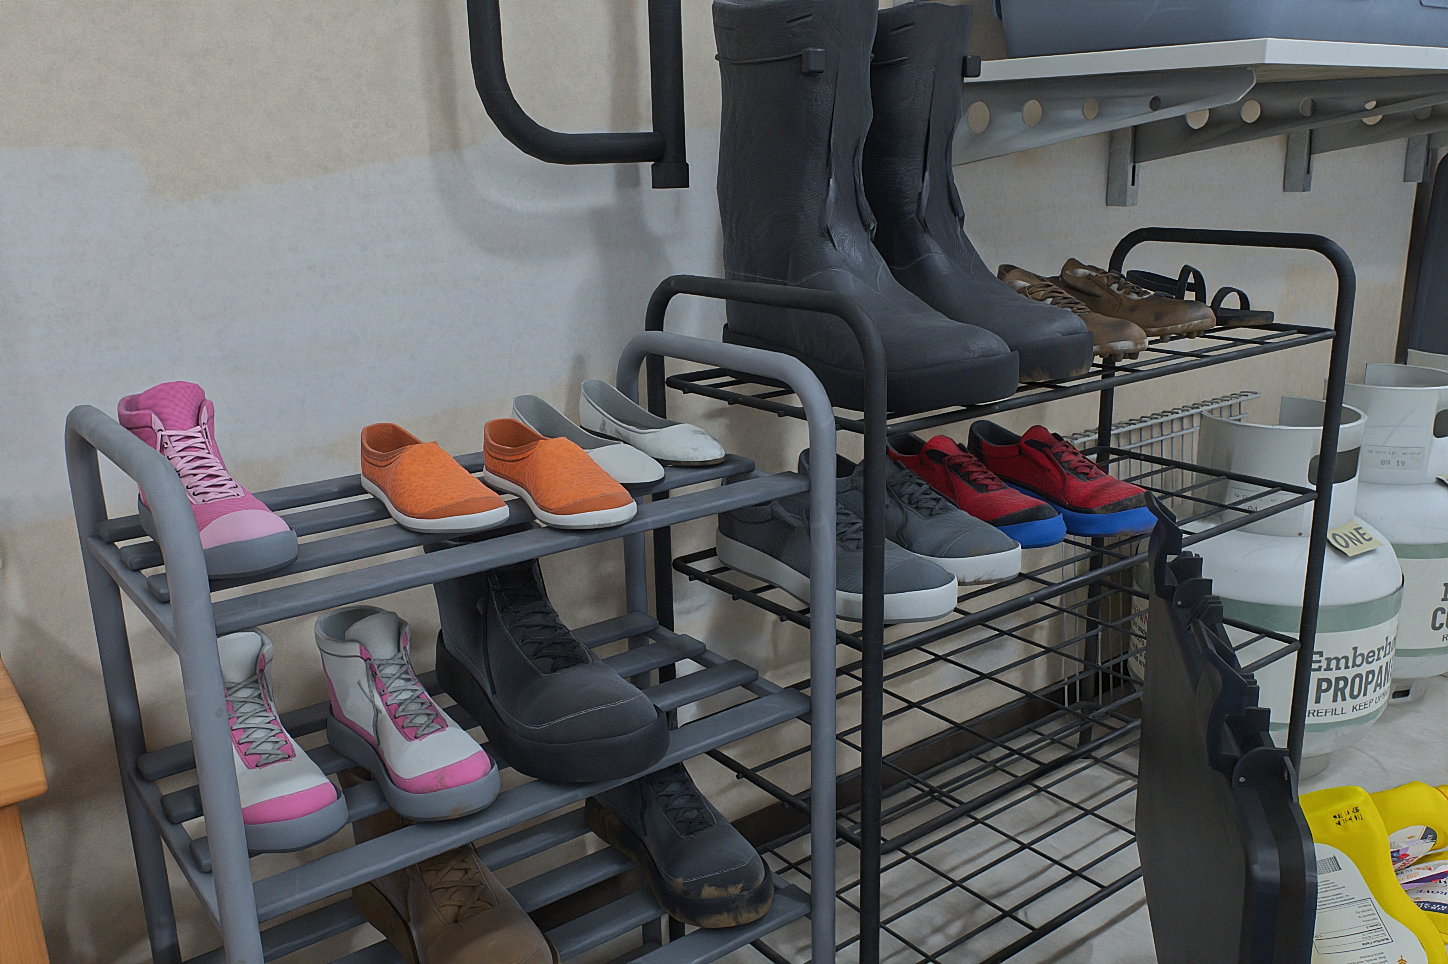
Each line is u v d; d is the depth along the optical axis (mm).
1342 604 1415
